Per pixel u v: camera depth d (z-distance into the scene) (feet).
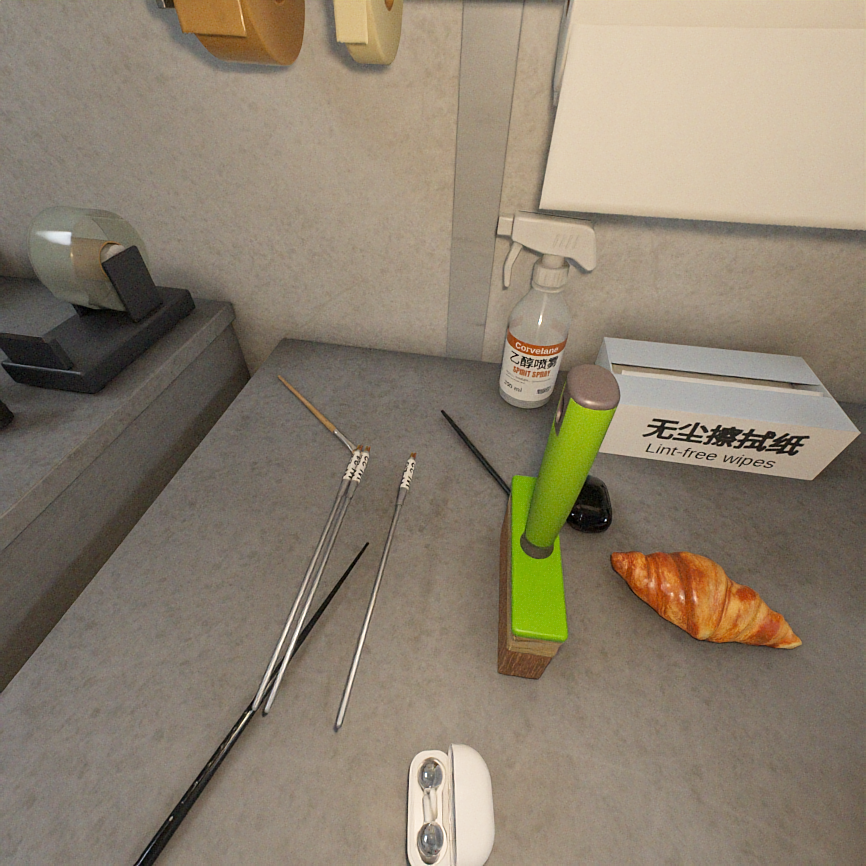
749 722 0.976
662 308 1.651
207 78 1.387
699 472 1.498
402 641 1.077
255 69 1.349
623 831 0.842
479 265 1.645
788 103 0.842
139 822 0.837
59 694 0.985
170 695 0.986
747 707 0.996
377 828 0.836
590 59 0.843
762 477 1.489
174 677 1.011
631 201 0.995
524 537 0.955
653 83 0.852
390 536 1.158
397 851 0.815
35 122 1.571
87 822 0.837
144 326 1.609
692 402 1.408
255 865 0.799
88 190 1.711
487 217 1.523
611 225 1.482
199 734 0.935
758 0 0.753
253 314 1.986
